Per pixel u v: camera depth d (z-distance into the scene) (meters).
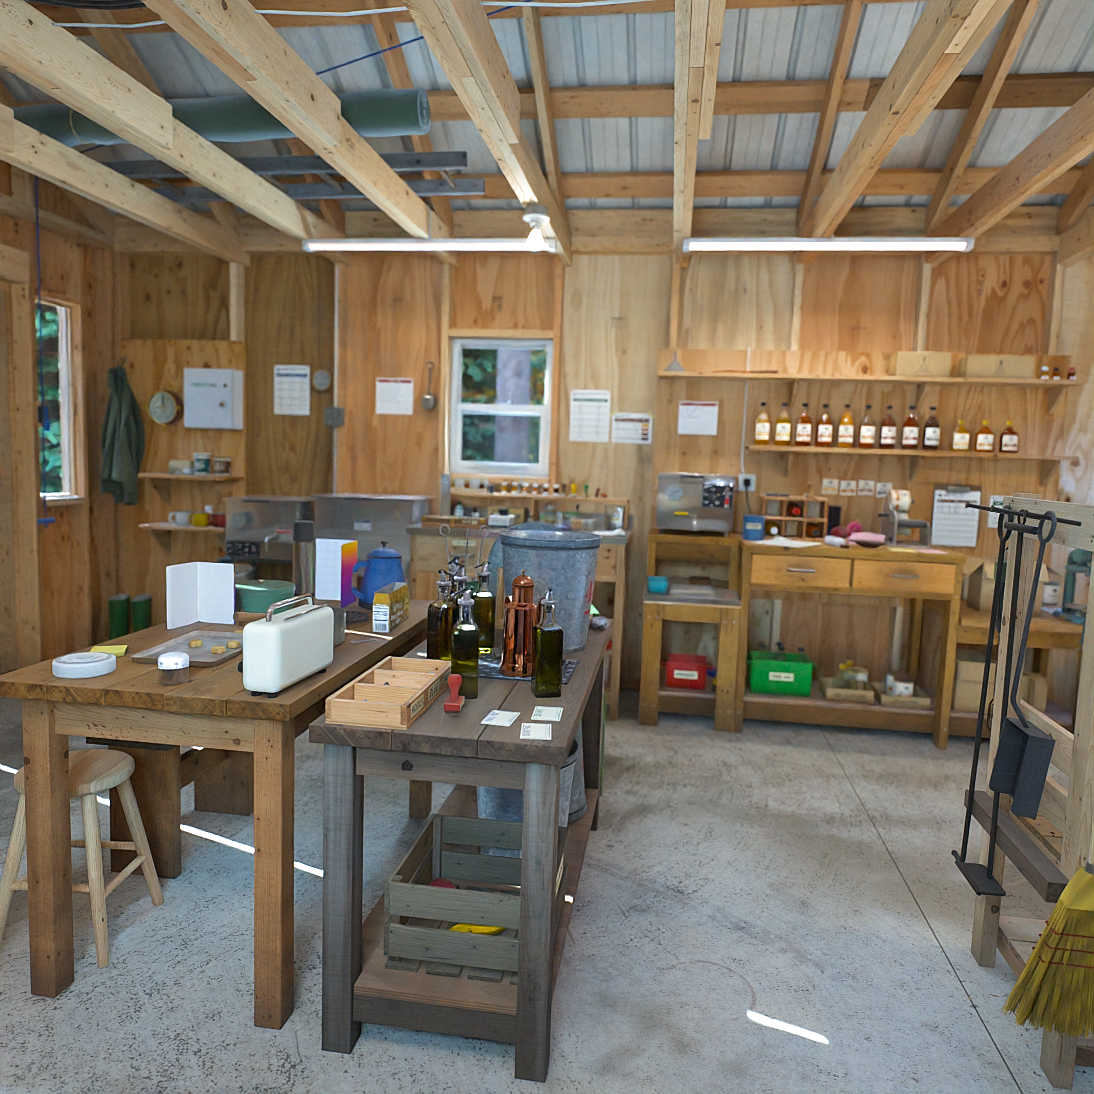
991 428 4.156
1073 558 3.670
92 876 1.996
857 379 4.058
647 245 4.329
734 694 3.869
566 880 2.060
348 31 3.583
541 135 4.022
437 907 1.752
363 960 1.810
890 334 4.278
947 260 4.204
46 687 1.744
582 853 2.336
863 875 2.572
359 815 1.716
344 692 1.711
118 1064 1.681
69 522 4.658
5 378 4.178
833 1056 1.778
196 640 2.098
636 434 4.518
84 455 4.628
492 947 1.742
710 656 4.578
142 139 2.820
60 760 1.851
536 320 4.540
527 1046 1.669
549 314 4.527
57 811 1.850
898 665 4.350
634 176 4.143
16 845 2.002
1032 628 3.618
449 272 4.499
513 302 4.549
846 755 3.637
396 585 2.555
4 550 4.227
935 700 4.018
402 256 4.616
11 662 4.309
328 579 2.825
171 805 2.379
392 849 2.630
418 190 3.758
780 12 3.316
